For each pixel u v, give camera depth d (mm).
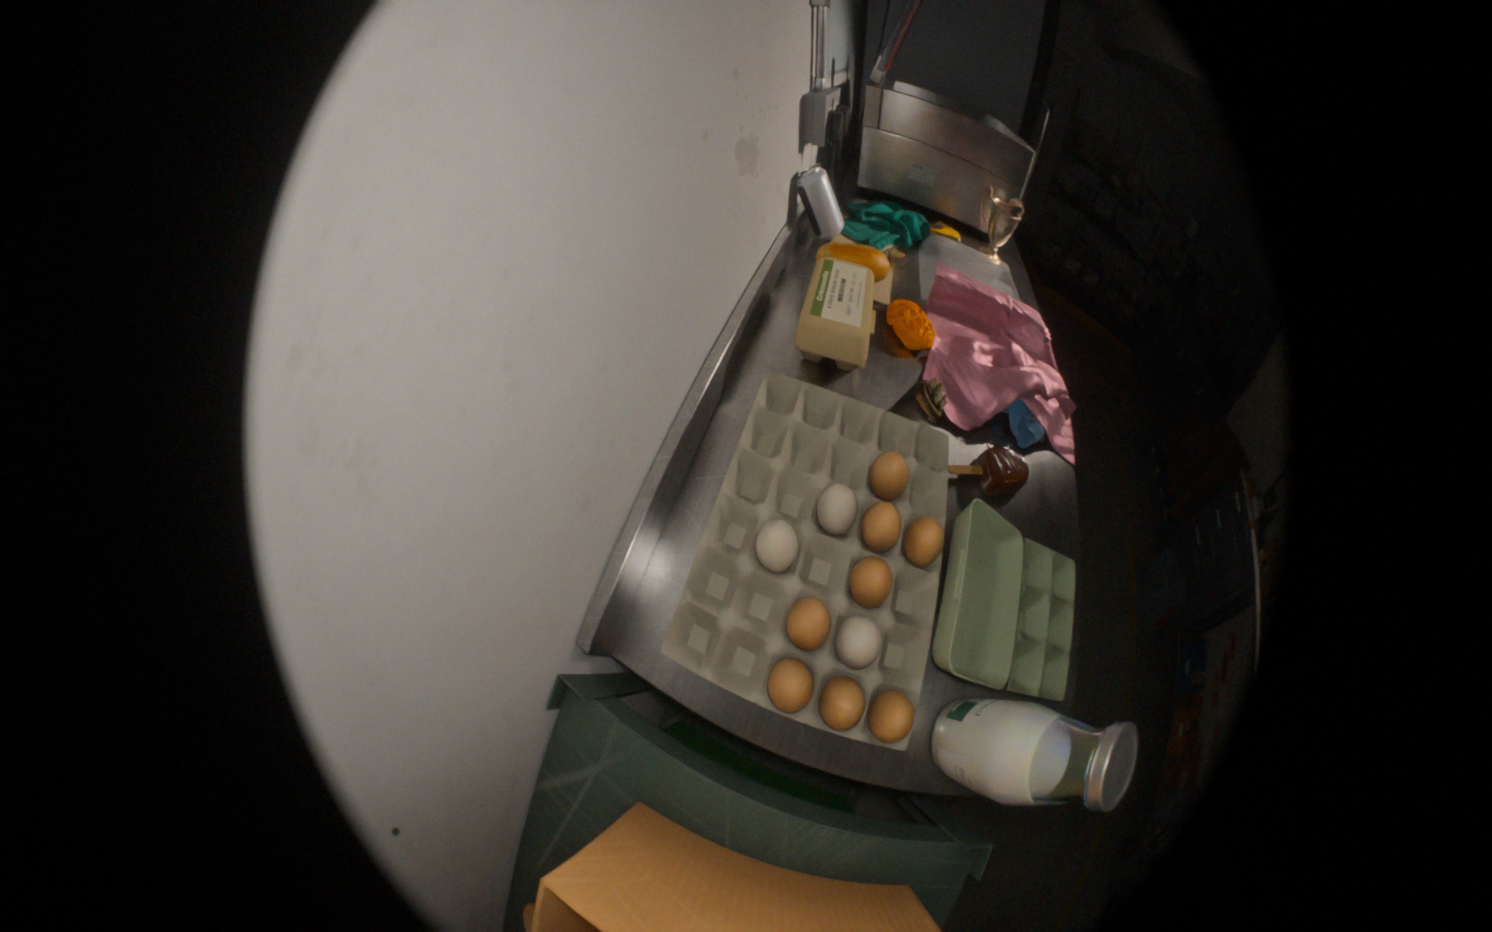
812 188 509
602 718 215
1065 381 1560
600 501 254
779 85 344
